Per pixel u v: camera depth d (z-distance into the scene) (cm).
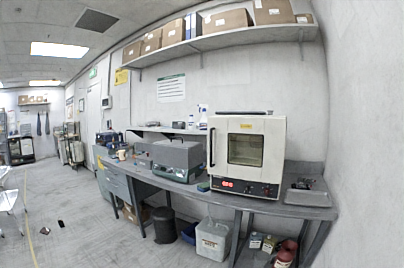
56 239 95.6
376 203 24.4
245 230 145.9
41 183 206.8
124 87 219.4
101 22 145.6
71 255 85.2
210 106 152.4
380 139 29.0
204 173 127.7
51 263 59.9
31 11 56.1
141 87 199.0
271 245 98.6
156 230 138.9
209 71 148.9
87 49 211.8
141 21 168.2
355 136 51.3
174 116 175.2
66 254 82.9
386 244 10.6
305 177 104.0
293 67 110.7
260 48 122.1
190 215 180.4
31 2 44.5
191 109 163.3
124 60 173.0
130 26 175.7
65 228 120.7
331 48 74.5
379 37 19.9
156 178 115.8
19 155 253.3
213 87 148.7
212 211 163.8
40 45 130.4
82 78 323.2
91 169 331.4
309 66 103.5
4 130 200.6
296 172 115.0
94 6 109.1
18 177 187.7
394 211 13.5
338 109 77.1
